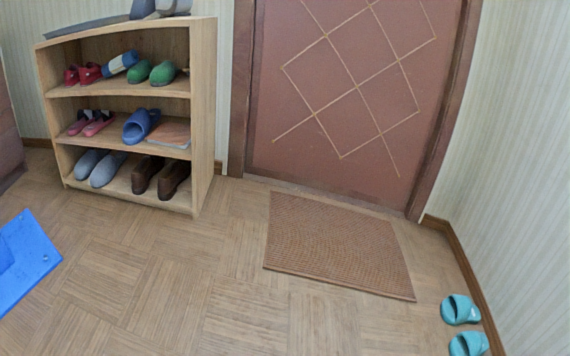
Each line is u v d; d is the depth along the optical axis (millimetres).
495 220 462
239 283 716
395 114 730
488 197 509
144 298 683
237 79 867
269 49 807
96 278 727
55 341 574
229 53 838
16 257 756
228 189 1038
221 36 813
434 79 587
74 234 861
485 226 521
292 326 610
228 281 722
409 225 860
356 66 714
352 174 928
